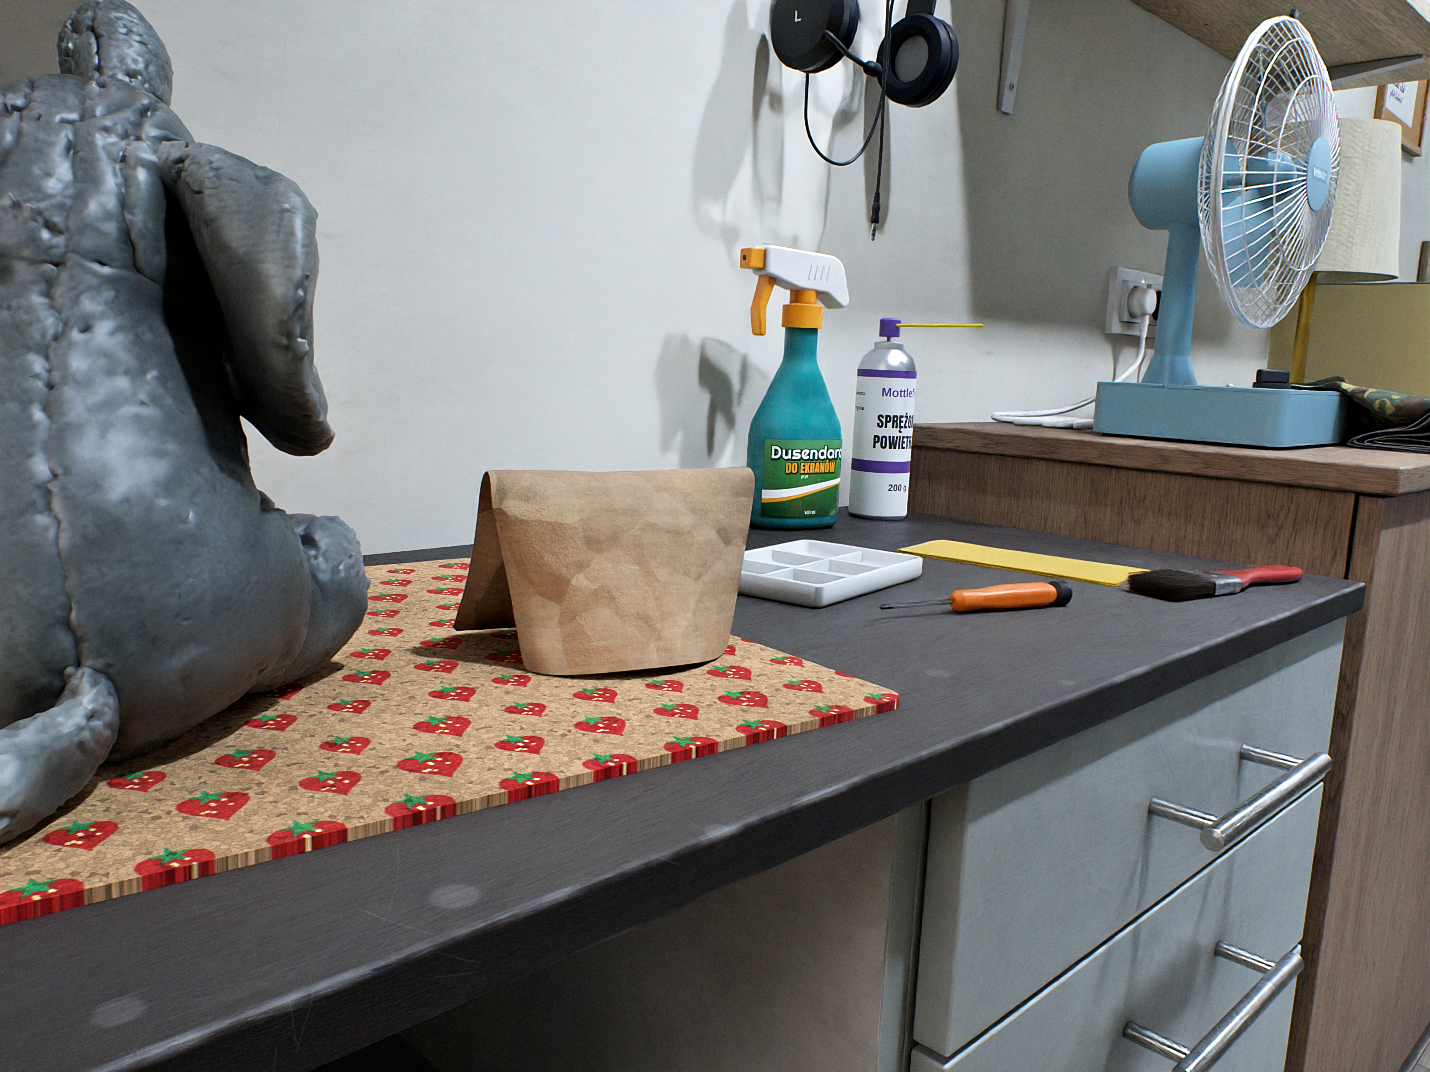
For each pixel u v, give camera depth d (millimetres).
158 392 344
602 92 804
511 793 337
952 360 1174
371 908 271
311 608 412
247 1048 227
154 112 373
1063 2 1227
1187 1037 672
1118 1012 586
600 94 803
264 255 339
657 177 852
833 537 875
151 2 588
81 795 318
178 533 329
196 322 375
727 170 903
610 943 580
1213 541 911
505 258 766
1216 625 623
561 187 790
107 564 315
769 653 506
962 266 1162
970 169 1147
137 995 231
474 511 778
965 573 747
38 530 309
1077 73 1270
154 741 340
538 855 303
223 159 357
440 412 747
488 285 759
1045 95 1228
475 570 486
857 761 385
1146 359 1506
